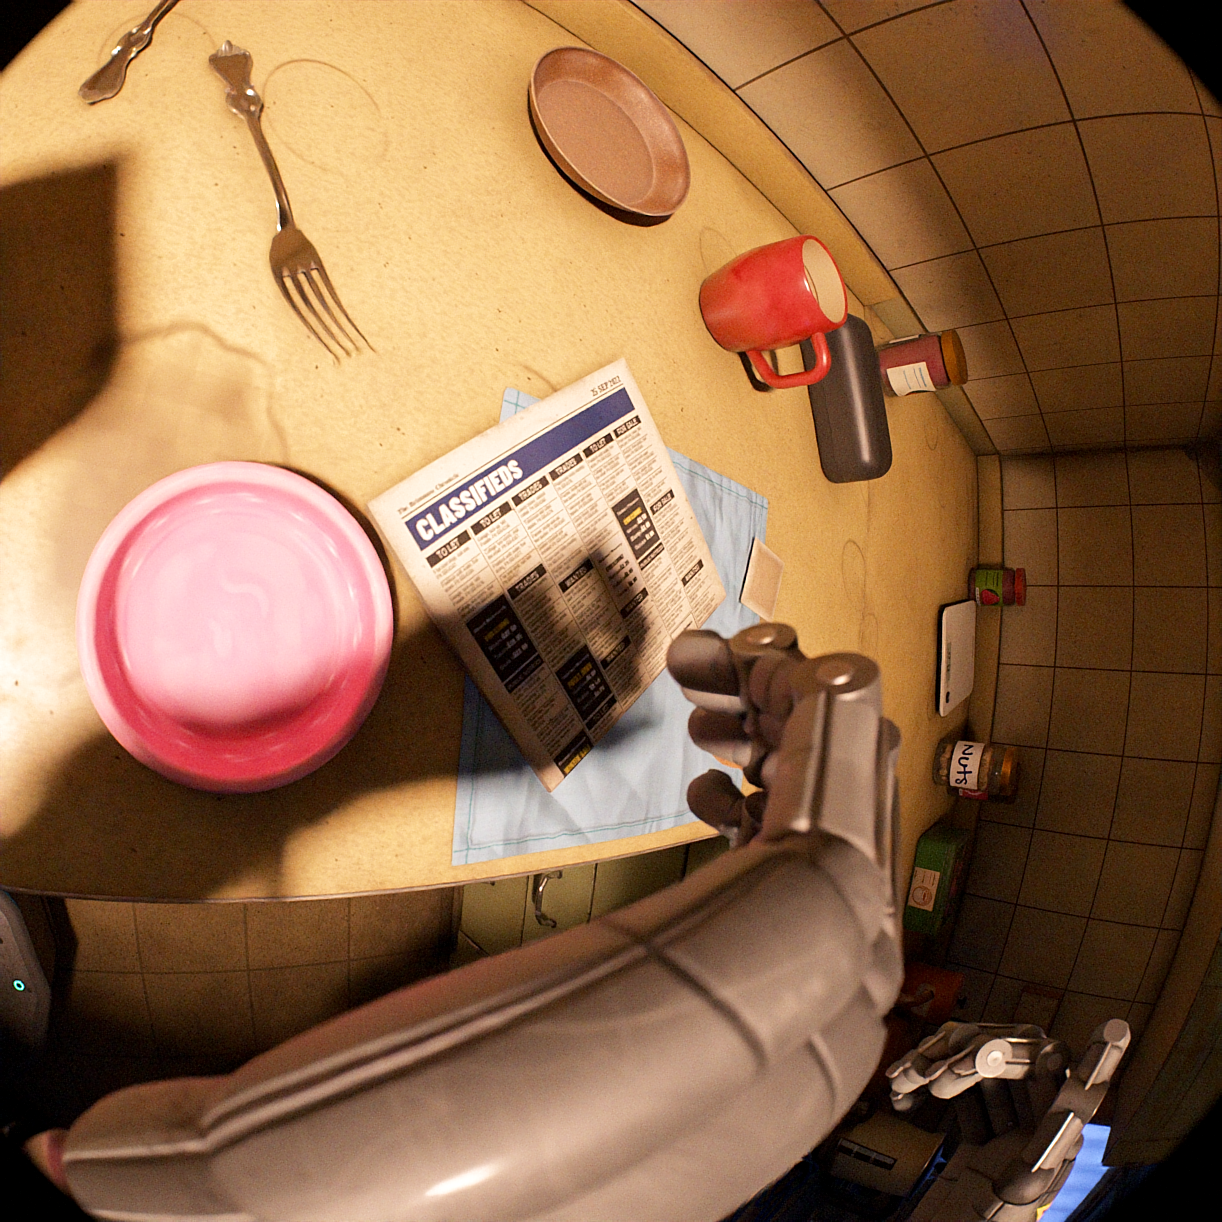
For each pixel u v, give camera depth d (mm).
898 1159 557
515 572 295
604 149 334
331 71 209
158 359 182
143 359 178
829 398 497
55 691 160
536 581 303
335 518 211
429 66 246
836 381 487
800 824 67
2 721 143
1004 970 807
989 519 989
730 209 439
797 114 377
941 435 834
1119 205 329
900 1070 187
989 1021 792
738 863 60
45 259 140
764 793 169
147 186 164
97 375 165
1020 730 901
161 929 812
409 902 1177
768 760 153
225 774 183
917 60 282
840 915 52
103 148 143
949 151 366
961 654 850
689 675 129
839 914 52
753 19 287
